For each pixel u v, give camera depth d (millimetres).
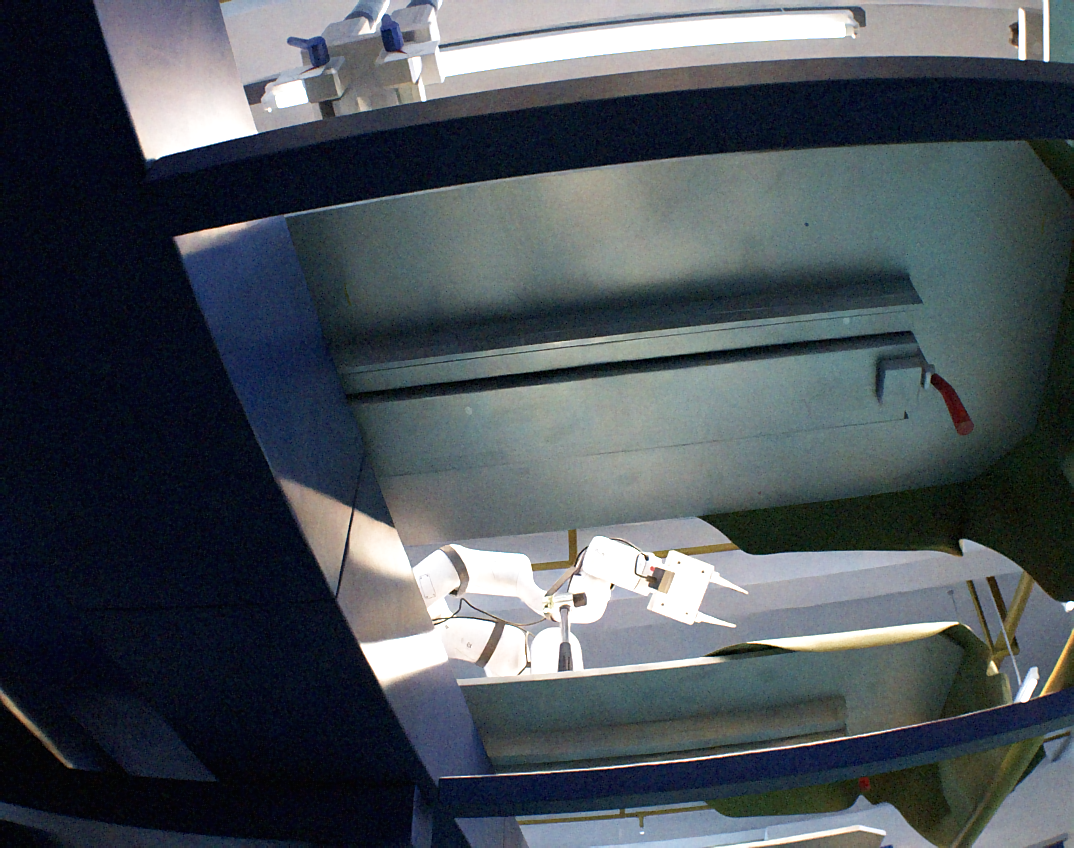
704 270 865
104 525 717
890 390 865
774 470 1039
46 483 686
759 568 5467
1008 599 6543
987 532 991
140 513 706
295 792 1009
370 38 935
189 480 680
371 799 993
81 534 726
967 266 852
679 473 1042
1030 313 887
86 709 1091
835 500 1088
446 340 898
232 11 3234
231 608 786
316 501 757
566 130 474
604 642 6751
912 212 815
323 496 776
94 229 532
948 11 3626
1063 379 939
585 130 474
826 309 846
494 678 1336
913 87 448
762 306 864
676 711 1386
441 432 928
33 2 424
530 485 1055
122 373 610
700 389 890
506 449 960
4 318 576
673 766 994
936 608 6569
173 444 655
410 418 916
